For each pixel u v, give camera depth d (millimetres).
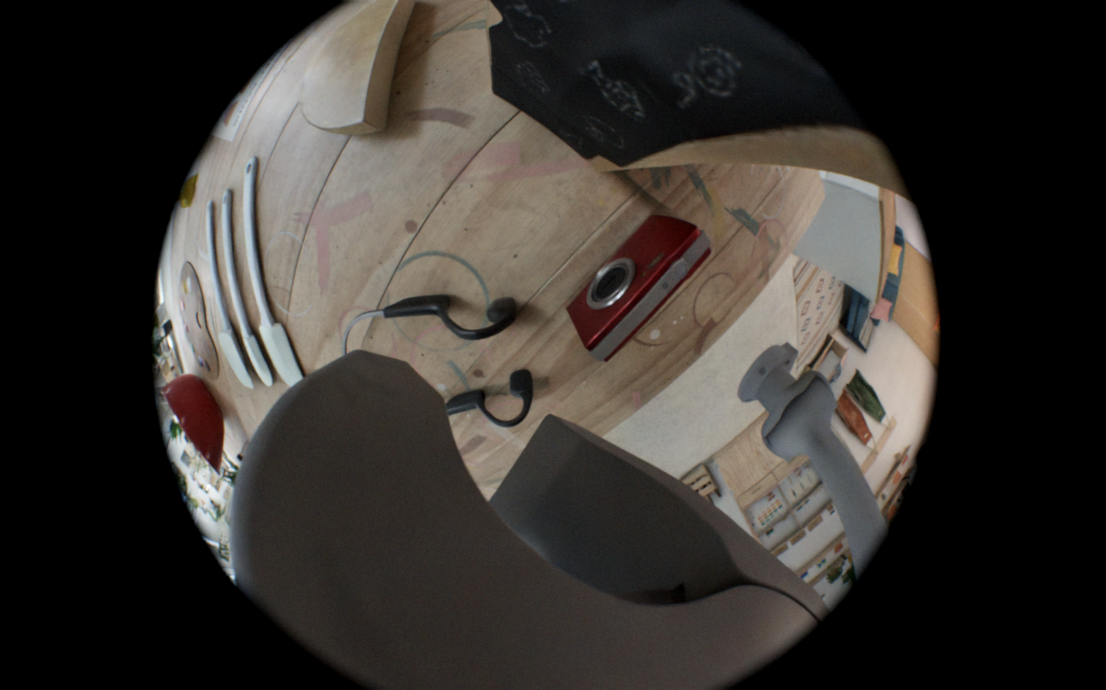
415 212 125
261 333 128
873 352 959
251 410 185
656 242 123
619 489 53
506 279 159
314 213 104
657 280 115
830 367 1599
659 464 2085
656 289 117
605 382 224
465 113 96
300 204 95
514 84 68
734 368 1459
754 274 180
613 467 56
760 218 148
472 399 192
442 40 56
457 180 119
